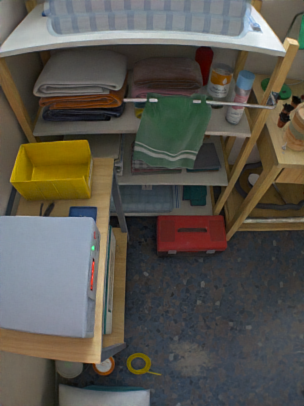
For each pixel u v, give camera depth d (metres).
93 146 1.172
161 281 1.493
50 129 0.920
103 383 1.211
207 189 1.652
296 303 1.427
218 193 1.780
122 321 1.235
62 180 0.718
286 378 1.214
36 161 0.857
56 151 0.820
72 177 0.862
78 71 0.811
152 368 1.260
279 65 0.663
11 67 0.778
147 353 1.299
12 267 0.586
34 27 0.659
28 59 0.896
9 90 0.722
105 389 1.083
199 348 1.315
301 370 1.230
